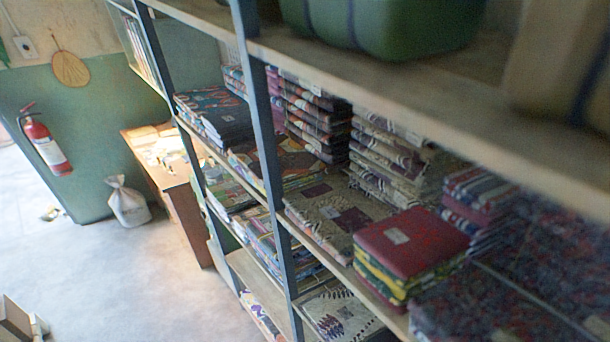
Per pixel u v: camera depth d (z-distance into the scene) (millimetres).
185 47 1823
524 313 626
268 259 1341
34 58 2390
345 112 1010
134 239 3101
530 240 651
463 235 710
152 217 3328
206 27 807
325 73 531
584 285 595
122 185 3041
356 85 493
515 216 653
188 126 1406
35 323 2283
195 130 1380
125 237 3121
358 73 530
